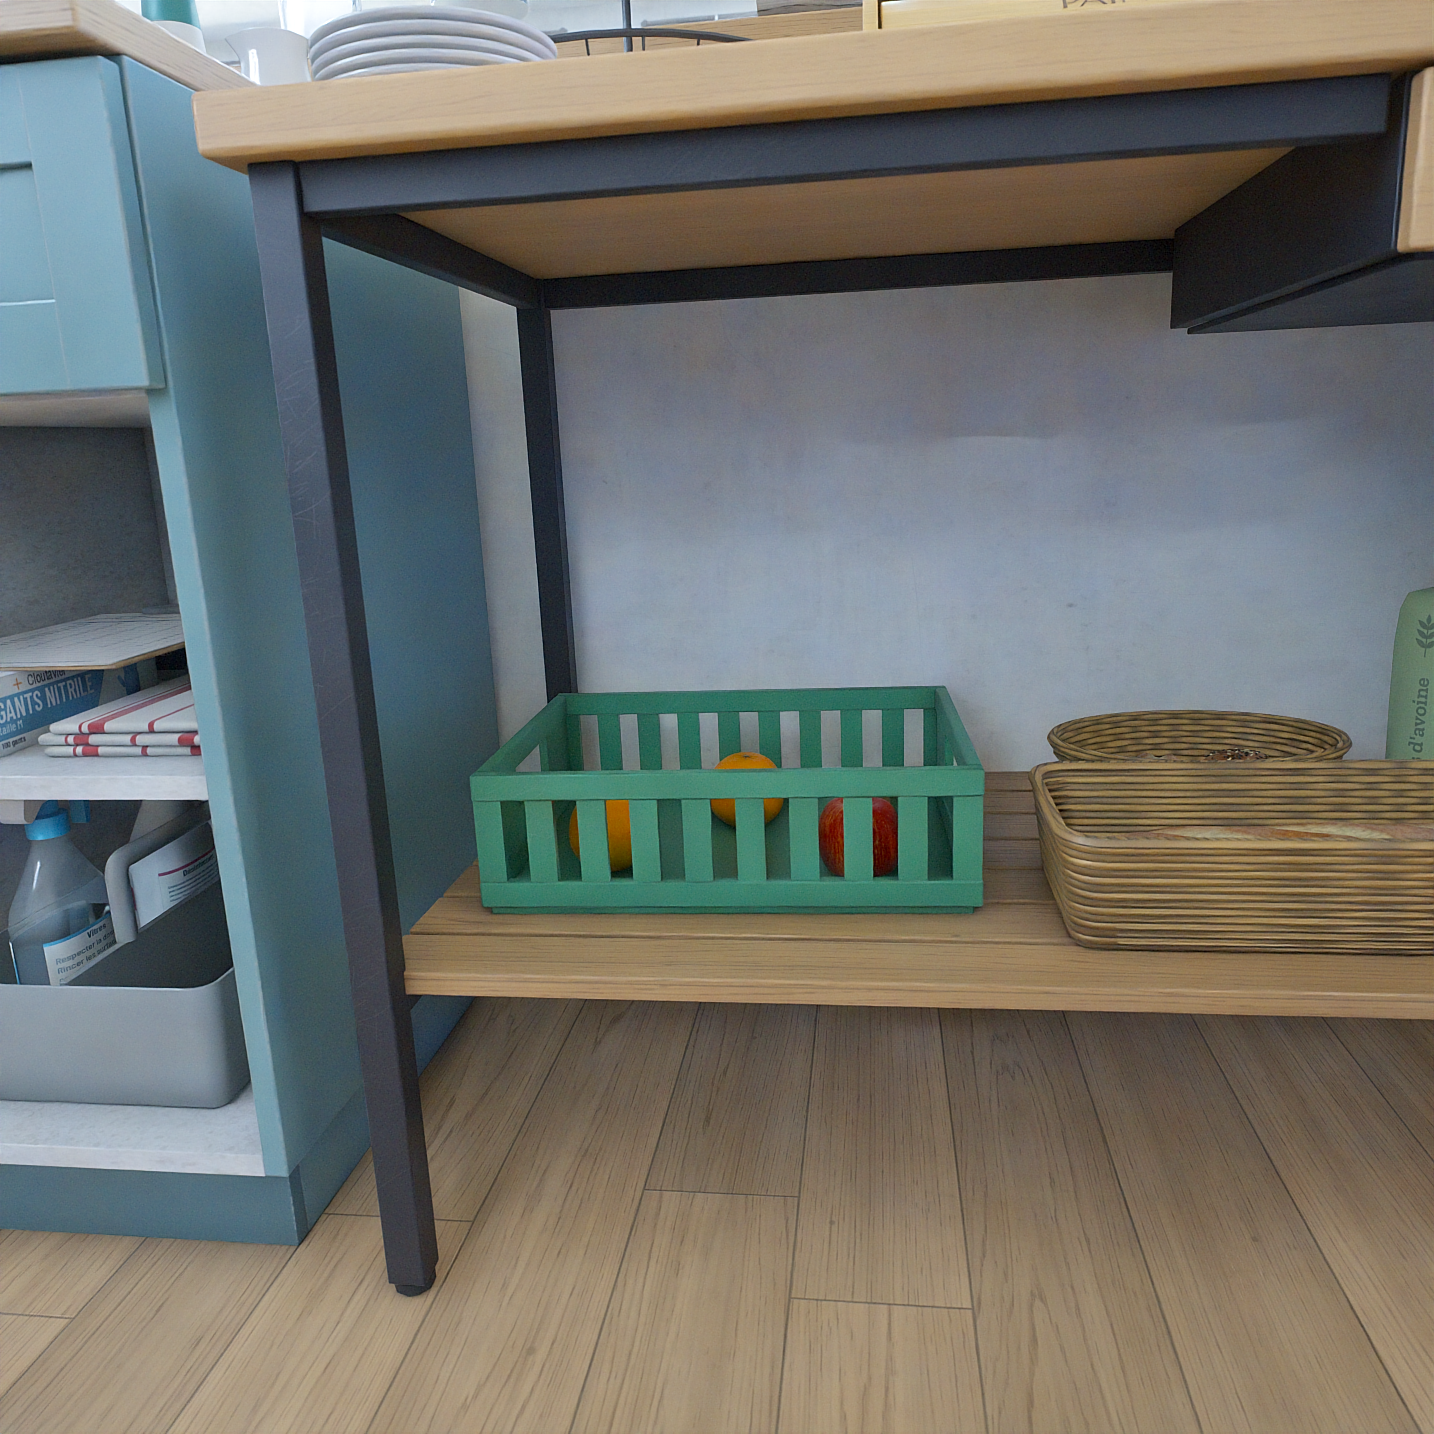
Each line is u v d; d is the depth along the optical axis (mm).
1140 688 1268
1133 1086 1103
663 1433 738
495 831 903
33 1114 922
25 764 866
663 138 655
